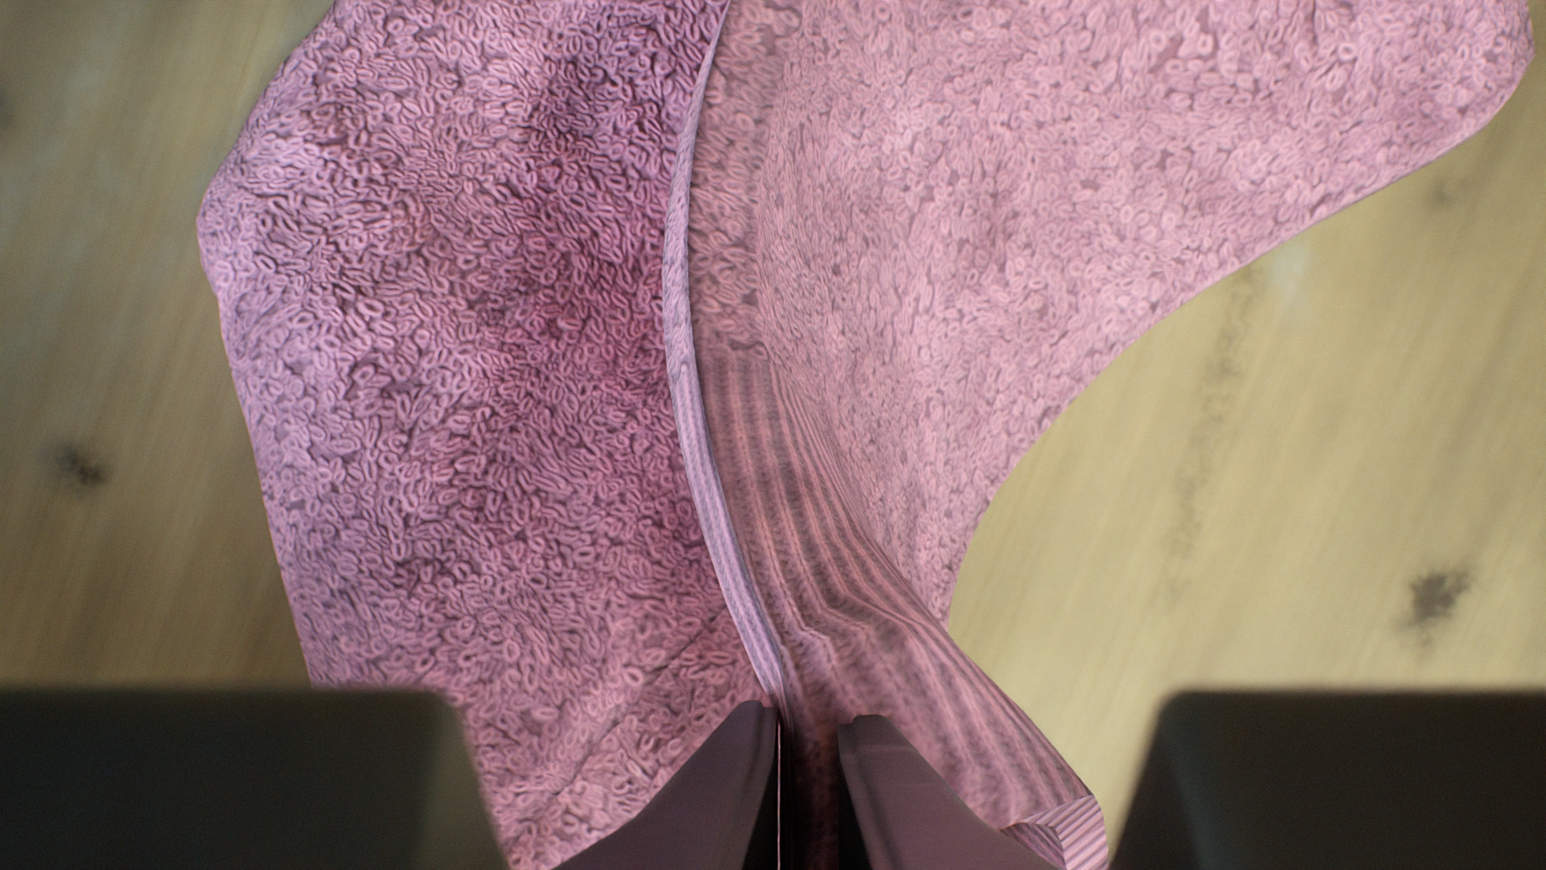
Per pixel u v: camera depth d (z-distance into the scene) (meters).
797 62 0.190
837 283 0.199
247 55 0.236
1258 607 0.254
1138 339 0.247
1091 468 0.250
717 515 0.155
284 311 0.219
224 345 0.241
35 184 0.237
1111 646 0.254
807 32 0.191
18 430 0.242
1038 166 0.223
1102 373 0.248
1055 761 0.145
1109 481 0.250
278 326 0.219
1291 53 0.222
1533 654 0.257
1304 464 0.251
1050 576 0.252
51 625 0.246
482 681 0.220
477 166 0.224
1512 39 0.226
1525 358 0.251
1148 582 0.253
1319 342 0.249
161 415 0.242
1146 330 0.239
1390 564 0.254
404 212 0.221
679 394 0.165
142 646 0.247
